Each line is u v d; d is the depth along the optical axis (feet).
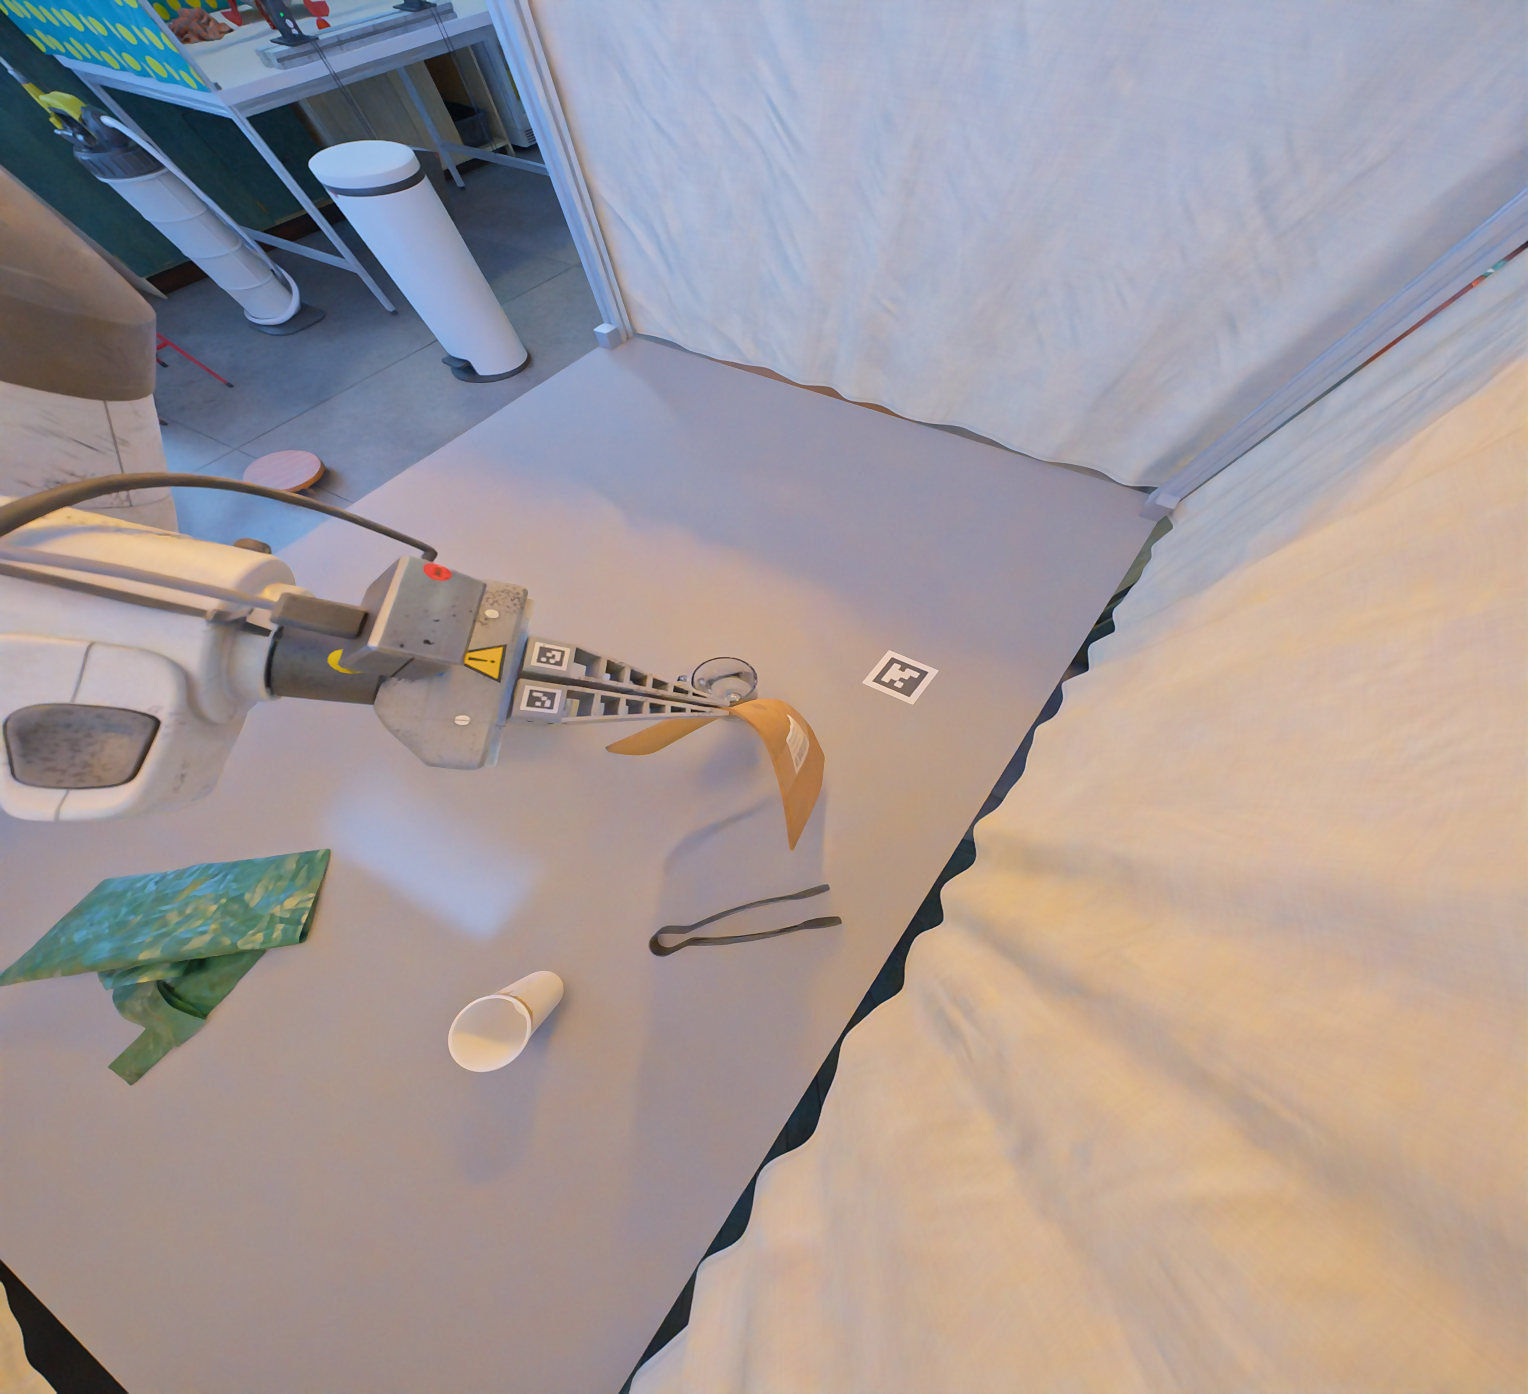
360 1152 1.453
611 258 2.753
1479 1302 0.396
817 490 2.588
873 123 1.773
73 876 1.787
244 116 5.203
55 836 1.848
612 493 2.587
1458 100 1.233
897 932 1.694
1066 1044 0.894
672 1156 1.445
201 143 6.866
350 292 7.567
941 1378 0.648
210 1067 1.542
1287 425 1.915
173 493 5.764
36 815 0.366
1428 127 1.285
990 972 1.252
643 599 2.296
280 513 5.620
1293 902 0.697
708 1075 1.527
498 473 2.655
